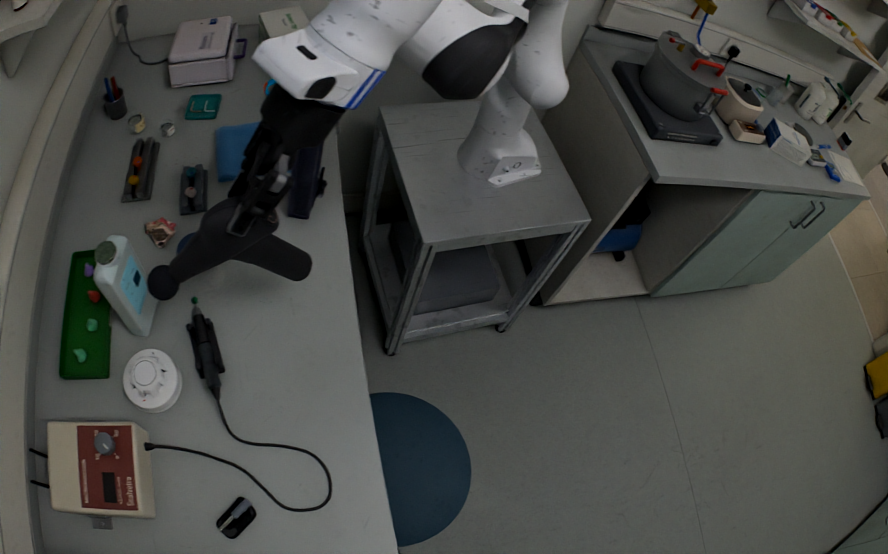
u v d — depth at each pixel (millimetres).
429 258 1233
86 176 858
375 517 701
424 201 1218
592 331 2002
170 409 704
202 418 711
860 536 1526
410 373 1768
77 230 800
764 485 1811
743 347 2141
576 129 1552
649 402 1901
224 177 910
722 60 1559
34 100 654
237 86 1049
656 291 1981
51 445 552
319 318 835
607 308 2071
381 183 1593
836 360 2266
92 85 858
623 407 1869
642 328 2062
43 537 529
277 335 804
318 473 715
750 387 2041
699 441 1859
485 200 1258
